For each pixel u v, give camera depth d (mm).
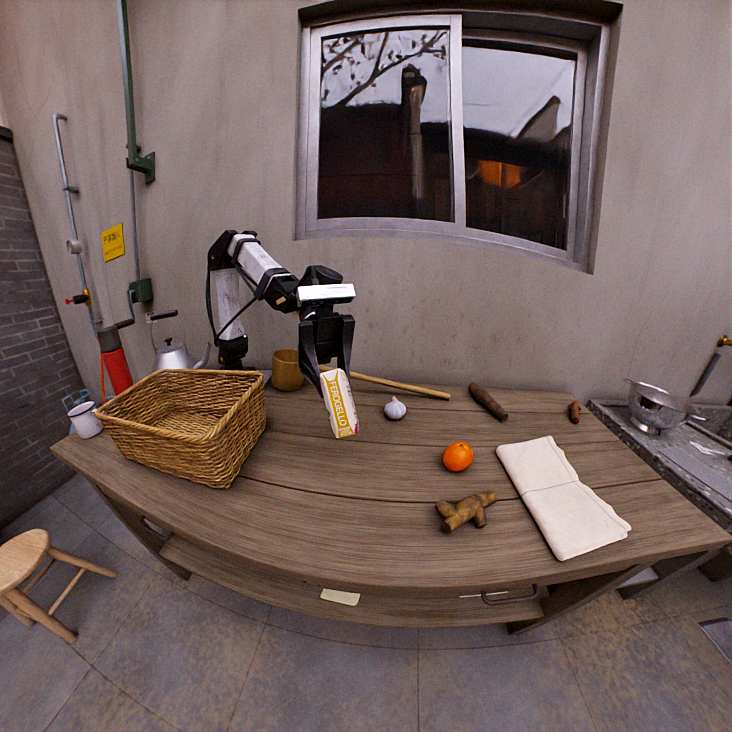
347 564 260
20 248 650
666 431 449
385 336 736
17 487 684
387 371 781
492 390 711
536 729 272
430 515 331
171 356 662
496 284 616
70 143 491
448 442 495
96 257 734
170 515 288
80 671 307
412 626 474
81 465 327
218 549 266
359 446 492
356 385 745
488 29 308
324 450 479
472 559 250
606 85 284
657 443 410
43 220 666
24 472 731
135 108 441
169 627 508
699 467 298
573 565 199
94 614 456
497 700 353
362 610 532
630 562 184
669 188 336
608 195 405
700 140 253
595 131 353
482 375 737
